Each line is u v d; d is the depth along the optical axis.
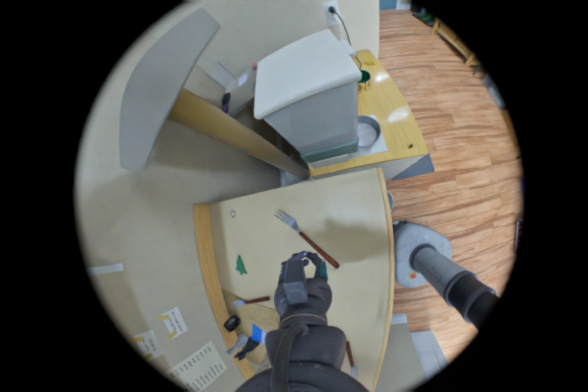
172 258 0.302
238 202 0.396
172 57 0.078
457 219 0.586
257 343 0.322
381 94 0.403
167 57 0.072
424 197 0.722
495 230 0.387
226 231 0.416
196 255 0.387
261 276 0.342
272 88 0.172
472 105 0.472
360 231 0.247
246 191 0.715
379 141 0.404
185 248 0.355
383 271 0.218
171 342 0.173
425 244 0.512
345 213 0.262
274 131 1.150
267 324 0.320
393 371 0.266
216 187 0.532
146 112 0.091
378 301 0.211
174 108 0.195
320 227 0.282
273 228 0.333
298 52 0.159
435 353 0.292
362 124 0.429
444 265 0.305
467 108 0.506
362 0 0.179
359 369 0.185
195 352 0.215
